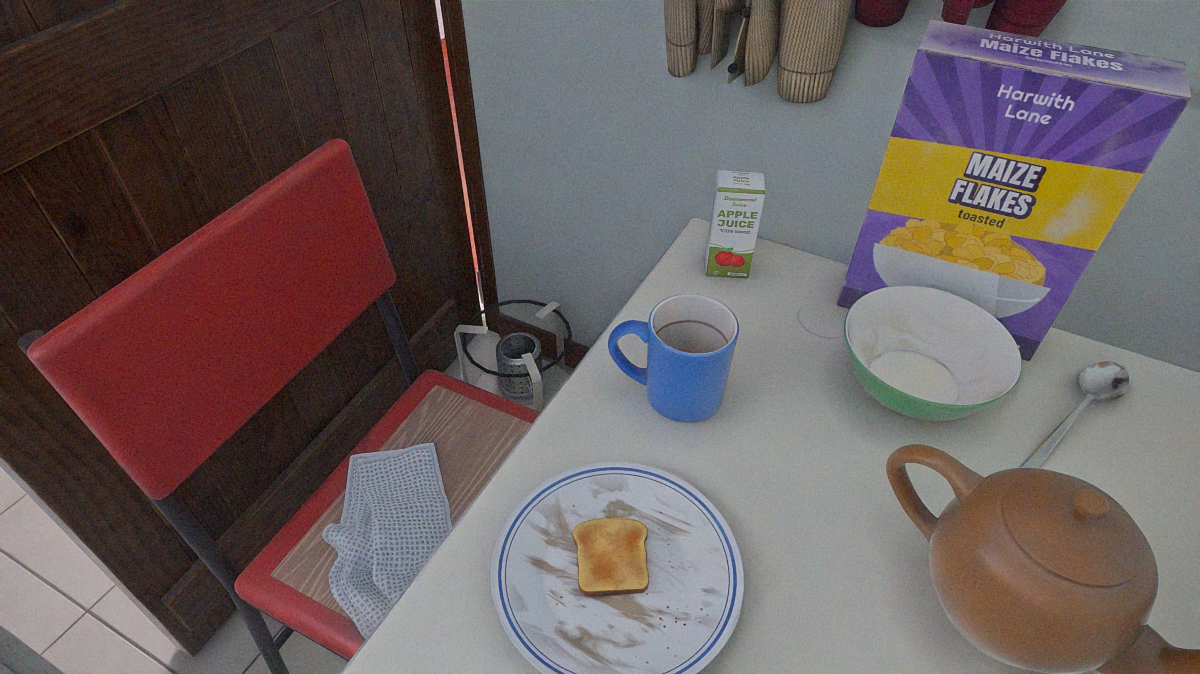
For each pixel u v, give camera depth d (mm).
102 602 1351
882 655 543
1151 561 480
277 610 855
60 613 1337
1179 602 573
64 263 854
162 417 739
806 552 601
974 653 545
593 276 1547
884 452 672
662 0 1097
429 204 1468
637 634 547
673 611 559
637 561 580
